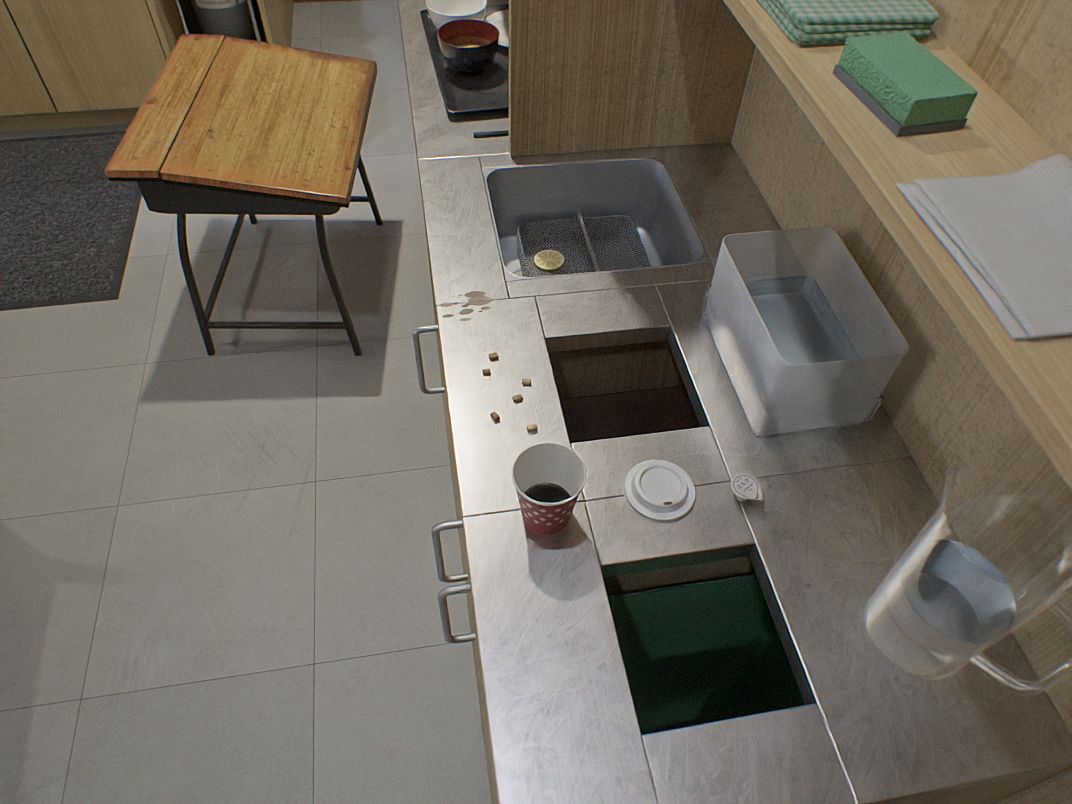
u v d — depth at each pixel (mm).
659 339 1043
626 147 1279
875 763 685
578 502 845
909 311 878
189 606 1637
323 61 2021
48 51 2467
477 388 942
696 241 1149
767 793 666
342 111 1894
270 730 1486
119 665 1552
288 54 2010
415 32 1511
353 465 1881
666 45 1152
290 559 1716
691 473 875
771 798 664
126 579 1669
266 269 2312
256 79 1910
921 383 871
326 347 2122
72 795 1399
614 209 1333
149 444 1895
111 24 2440
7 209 2435
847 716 710
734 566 1030
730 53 1181
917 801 711
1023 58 674
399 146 2746
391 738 1486
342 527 1772
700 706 1374
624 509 842
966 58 742
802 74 715
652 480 853
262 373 2054
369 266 2338
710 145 1300
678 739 692
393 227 2460
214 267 2308
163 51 2536
